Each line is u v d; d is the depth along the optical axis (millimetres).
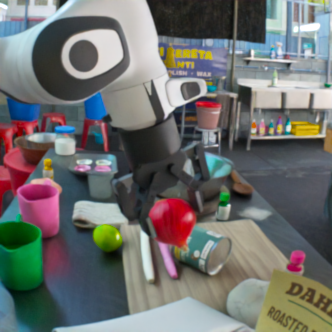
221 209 785
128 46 388
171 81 424
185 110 5093
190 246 538
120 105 405
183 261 552
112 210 816
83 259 592
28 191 707
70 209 814
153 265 560
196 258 523
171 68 4998
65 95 337
